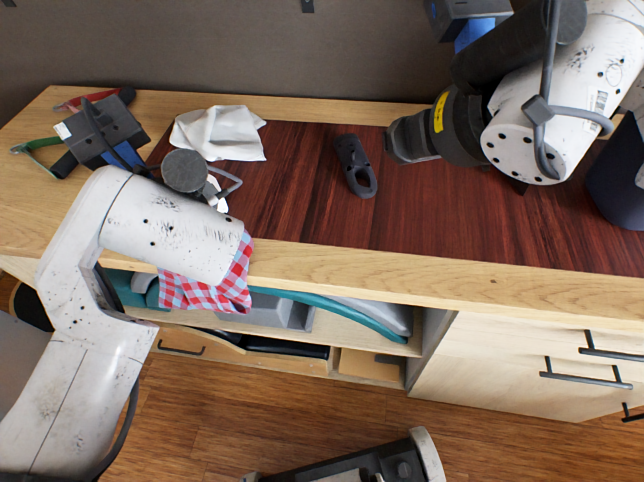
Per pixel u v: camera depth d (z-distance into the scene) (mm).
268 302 869
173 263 281
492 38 242
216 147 702
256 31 755
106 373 241
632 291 520
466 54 271
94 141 336
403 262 567
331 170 696
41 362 238
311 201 650
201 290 594
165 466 1164
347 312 805
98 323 241
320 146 741
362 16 699
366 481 601
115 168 271
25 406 226
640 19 220
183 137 750
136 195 264
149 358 1378
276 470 1144
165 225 269
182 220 276
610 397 868
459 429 1189
